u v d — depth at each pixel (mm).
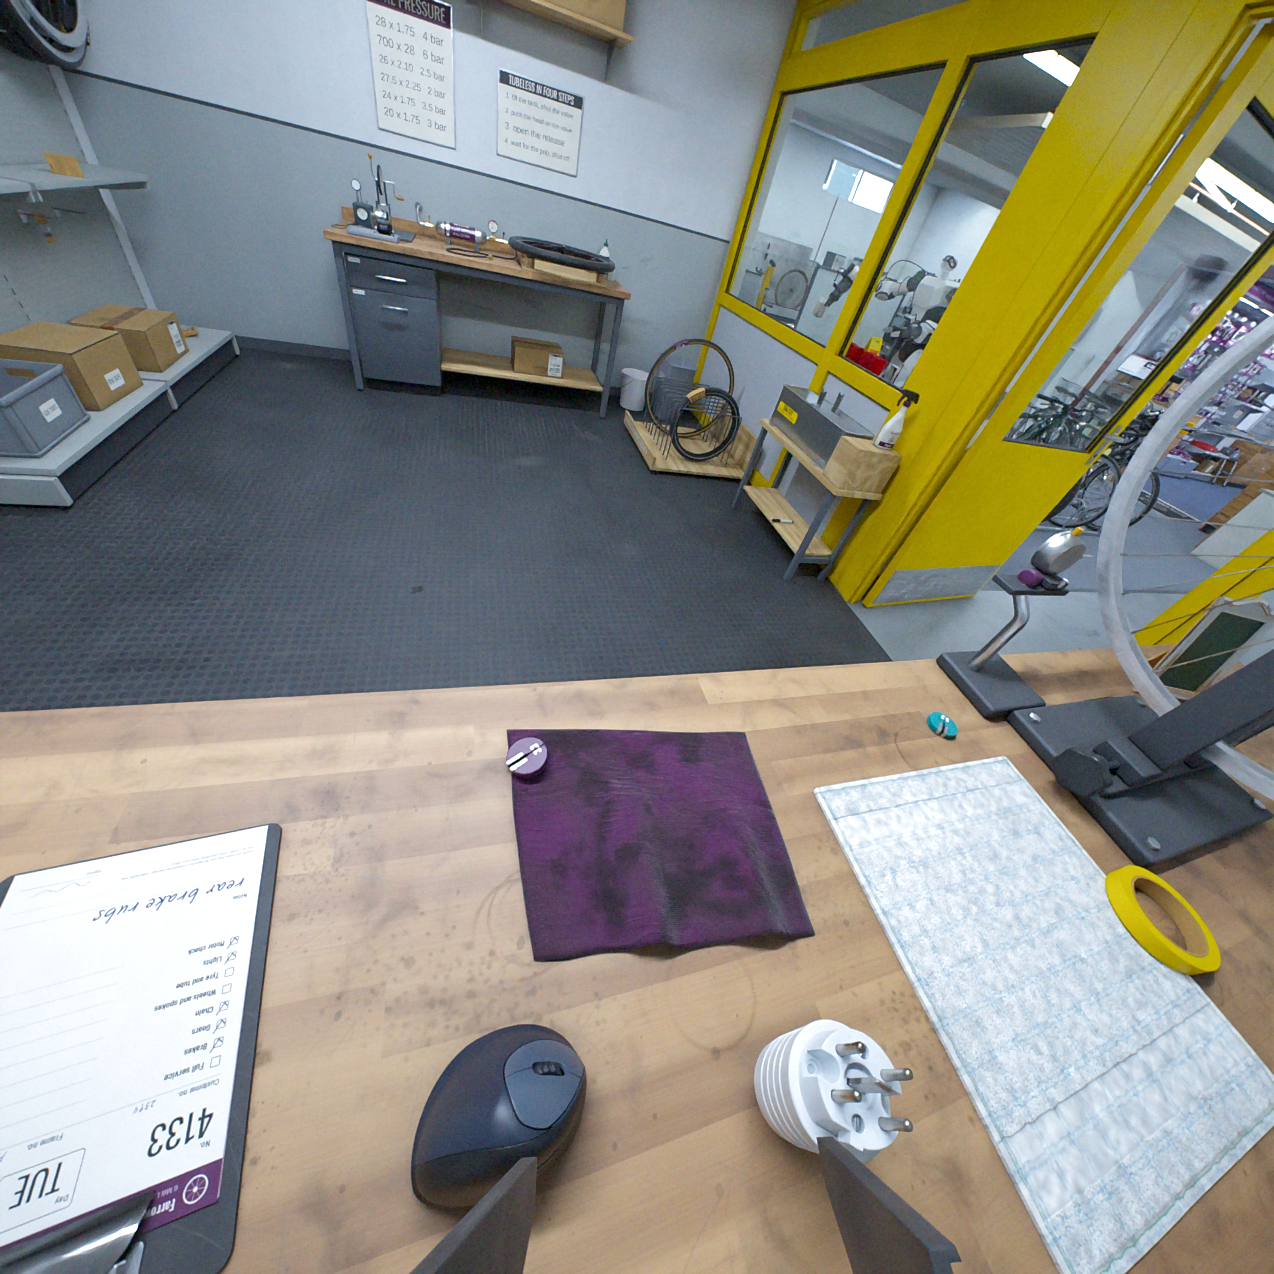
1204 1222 305
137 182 2372
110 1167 225
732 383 3329
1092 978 409
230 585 1651
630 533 2493
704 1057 317
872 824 478
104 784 351
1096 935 440
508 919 352
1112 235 1556
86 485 1819
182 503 1902
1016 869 476
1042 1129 322
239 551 1780
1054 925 439
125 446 2034
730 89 2844
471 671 1622
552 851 393
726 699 565
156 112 2347
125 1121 237
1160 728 557
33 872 301
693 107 2865
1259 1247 301
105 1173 224
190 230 2691
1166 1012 400
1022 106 3136
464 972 322
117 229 2556
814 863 439
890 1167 295
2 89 1857
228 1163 236
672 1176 272
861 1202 94
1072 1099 339
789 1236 264
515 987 323
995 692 659
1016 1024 369
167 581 1599
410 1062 283
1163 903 483
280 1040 276
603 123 2822
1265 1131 349
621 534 2466
